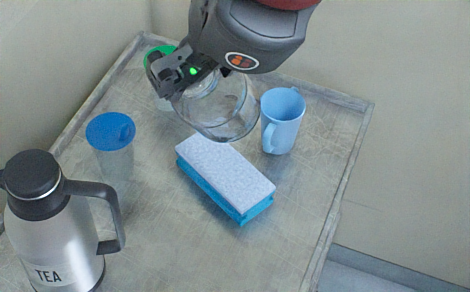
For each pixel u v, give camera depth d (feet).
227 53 1.362
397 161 4.886
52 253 2.537
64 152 3.459
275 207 3.284
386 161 4.934
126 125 3.067
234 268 3.058
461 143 4.488
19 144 3.500
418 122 4.497
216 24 1.302
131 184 3.343
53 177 2.360
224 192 3.152
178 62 1.657
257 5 1.300
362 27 4.064
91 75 4.088
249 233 3.182
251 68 1.401
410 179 4.985
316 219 3.246
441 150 4.617
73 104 3.975
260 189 3.171
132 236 3.148
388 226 5.557
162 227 3.187
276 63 1.394
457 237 5.307
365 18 4.002
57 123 3.851
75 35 3.720
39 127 3.656
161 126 3.596
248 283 3.011
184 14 4.571
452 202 4.999
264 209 3.274
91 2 3.777
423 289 6.086
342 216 5.704
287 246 3.143
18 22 3.124
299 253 3.120
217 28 1.309
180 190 3.330
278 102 3.441
